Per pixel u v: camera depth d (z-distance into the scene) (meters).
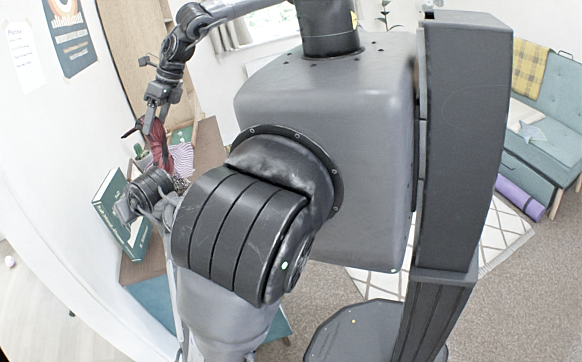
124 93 1.387
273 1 0.625
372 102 0.221
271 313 0.247
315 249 0.362
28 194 0.435
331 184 0.273
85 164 0.782
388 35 0.391
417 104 0.355
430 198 0.340
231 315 0.209
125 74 1.312
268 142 0.260
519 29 1.974
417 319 0.486
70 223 0.601
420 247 0.395
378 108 0.220
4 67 0.399
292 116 0.256
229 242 0.200
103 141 0.976
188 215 0.210
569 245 1.166
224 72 2.609
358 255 0.335
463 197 0.319
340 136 0.248
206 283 0.212
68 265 0.514
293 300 1.424
